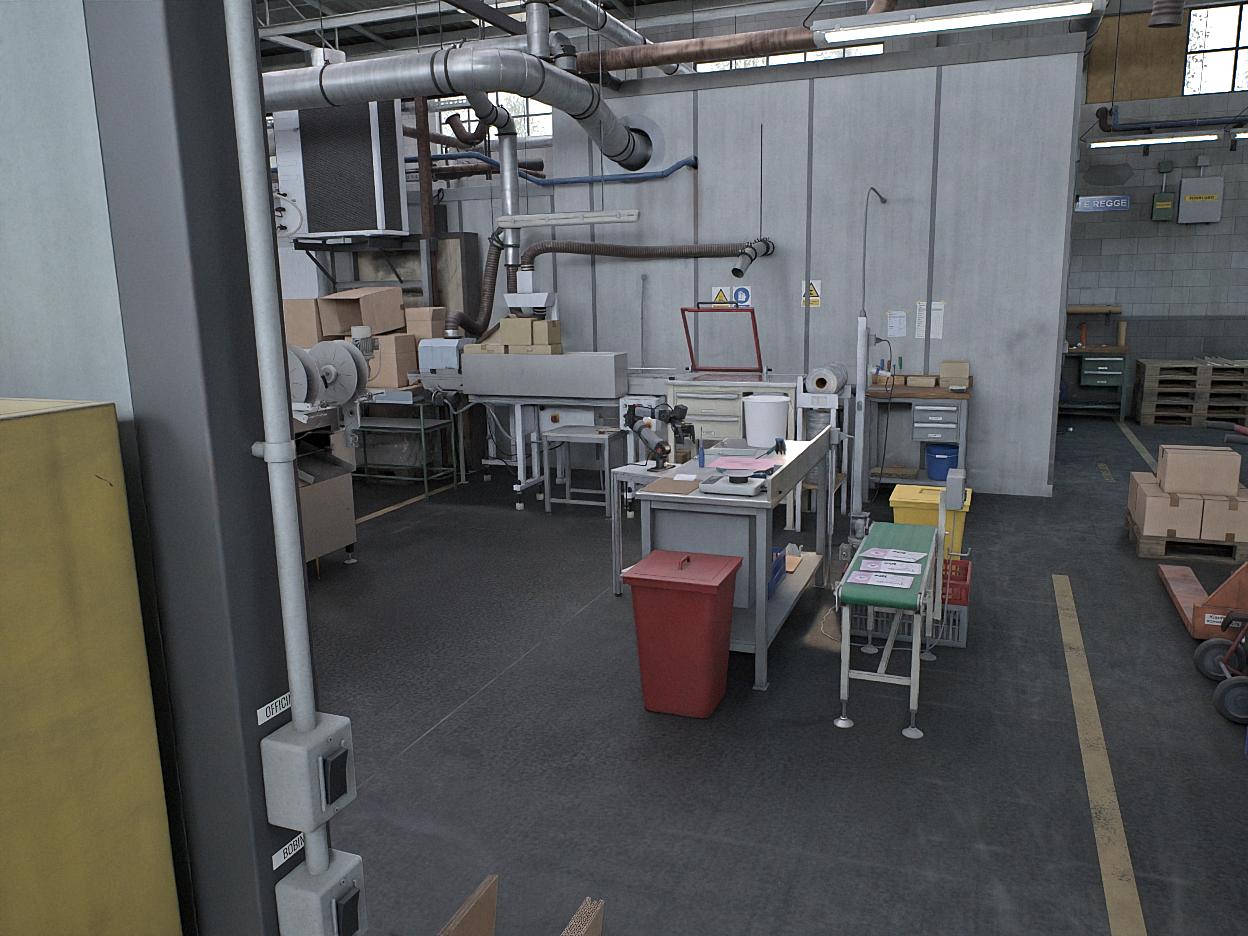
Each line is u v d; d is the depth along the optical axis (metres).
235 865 0.828
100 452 0.722
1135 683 4.143
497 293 9.160
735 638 4.225
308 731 0.825
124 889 0.764
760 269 8.167
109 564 0.735
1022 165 7.266
